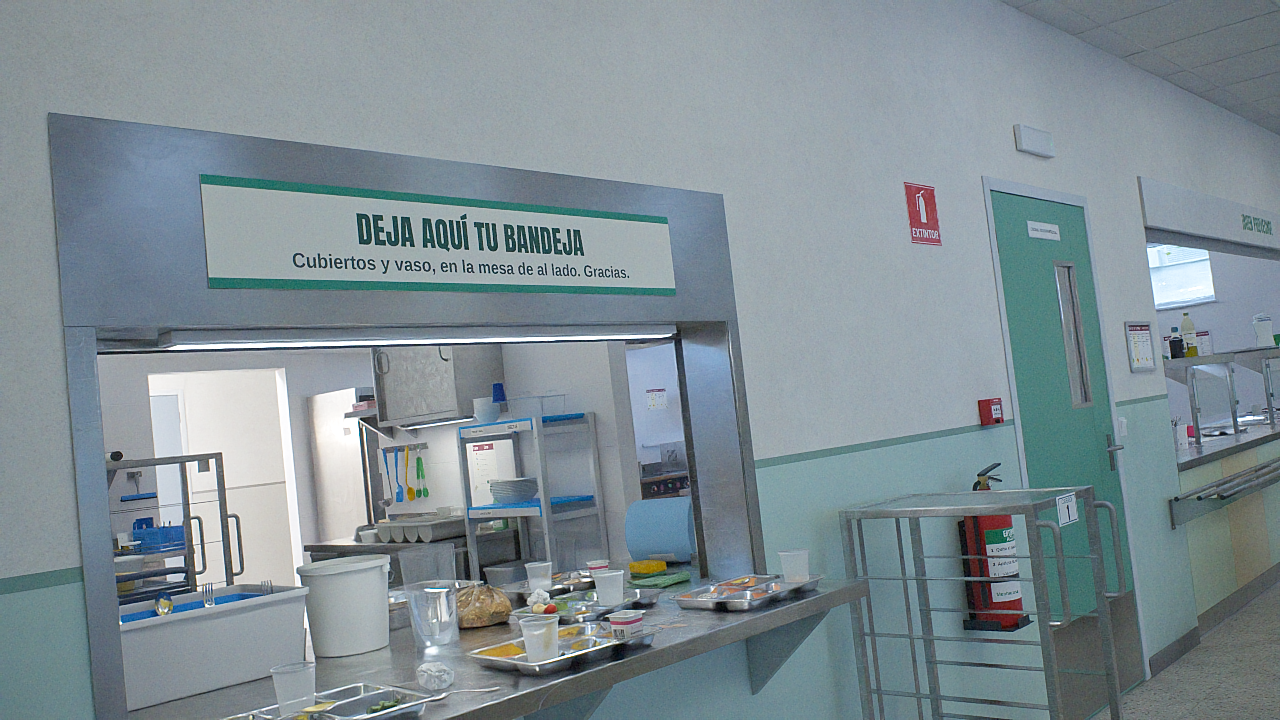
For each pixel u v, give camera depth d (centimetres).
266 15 200.4
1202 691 438.5
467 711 177.3
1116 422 472.7
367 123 213.6
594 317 250.8
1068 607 254.3
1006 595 348.7
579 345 542.8
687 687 259.3
